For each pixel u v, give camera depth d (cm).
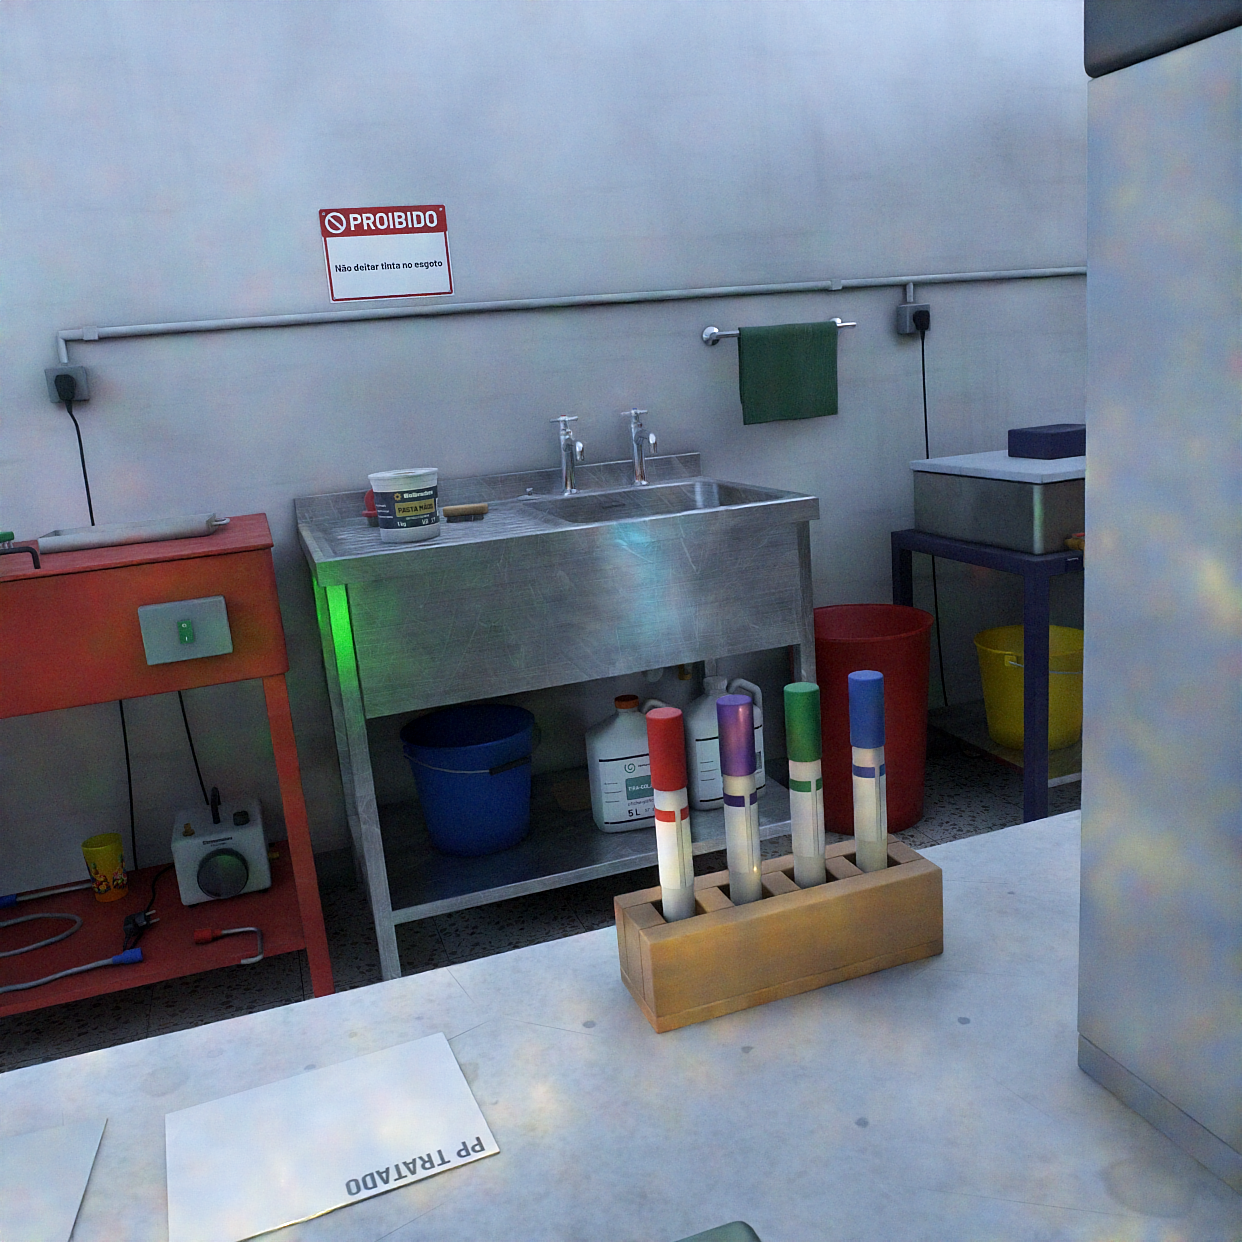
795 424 288.3
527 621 209.6
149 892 234.5
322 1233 38.8
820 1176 39.6
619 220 263.1
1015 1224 36.6
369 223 244.4
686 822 49.5
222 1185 41.4
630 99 258.6
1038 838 64.7
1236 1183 36.9
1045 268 304.7
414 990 54.1
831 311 285.7
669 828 49.2
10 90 217.7
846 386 291.1
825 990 51.2
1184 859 37.1
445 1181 40.9
